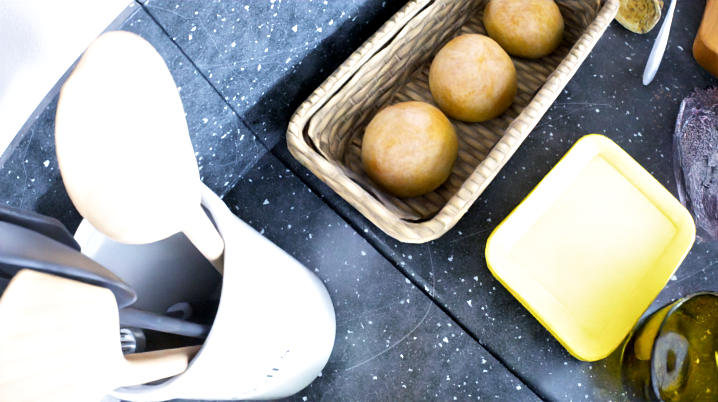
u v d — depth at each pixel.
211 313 0.266
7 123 0.230
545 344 0.294
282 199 0.396
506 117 0.356
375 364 0.323
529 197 0.292
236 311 0.199
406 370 0.315
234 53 0.320
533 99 0.300
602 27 0.305
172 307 0.239
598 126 0.341
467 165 0.350
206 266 0.345
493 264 0.283
